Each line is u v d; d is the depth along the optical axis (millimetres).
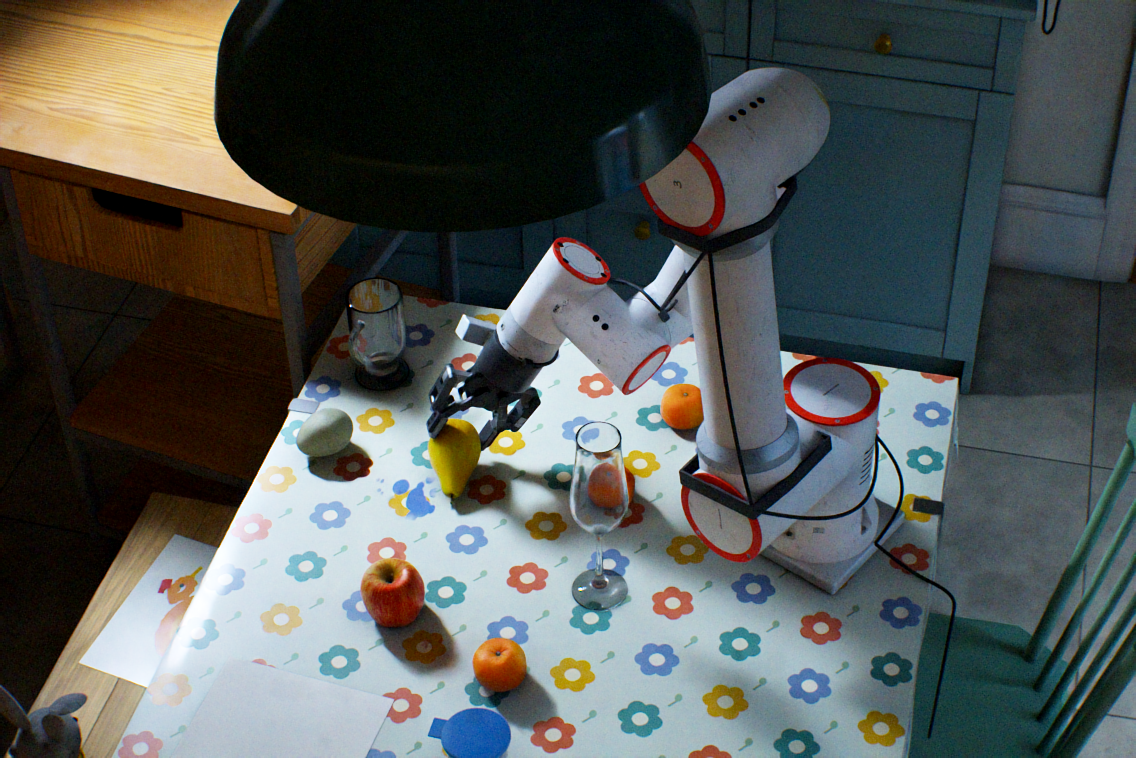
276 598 2242
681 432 2454
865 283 3497
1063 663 2528
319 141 1330
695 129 1422
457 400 2333
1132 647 2052
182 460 2859
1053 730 2373
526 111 1318
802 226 3449
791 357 2564
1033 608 3209
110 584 2668
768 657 2163
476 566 2279
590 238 3589
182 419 2896
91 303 3880
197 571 2686
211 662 2166
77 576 3293
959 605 3218
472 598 2239
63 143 2572
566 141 1326
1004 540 3333
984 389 3641
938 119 3228
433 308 2654
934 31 3118
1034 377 3666
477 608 2227
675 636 2190
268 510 2354
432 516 2344
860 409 2141
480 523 2334
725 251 1887
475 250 3678
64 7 2862
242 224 2482
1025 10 3025
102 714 2487
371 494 2374
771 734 2078
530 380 2306
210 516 2772
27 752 2207
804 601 2228
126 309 3863
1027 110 3700
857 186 3361
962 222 3346
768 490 2060
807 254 3487
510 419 2390
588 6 1346
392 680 2144
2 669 3128
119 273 2637
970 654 2544
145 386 2956
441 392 2308
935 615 2600
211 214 2490
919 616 2206
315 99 1334
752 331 1958
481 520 2338
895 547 2292
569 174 1336
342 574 2271
